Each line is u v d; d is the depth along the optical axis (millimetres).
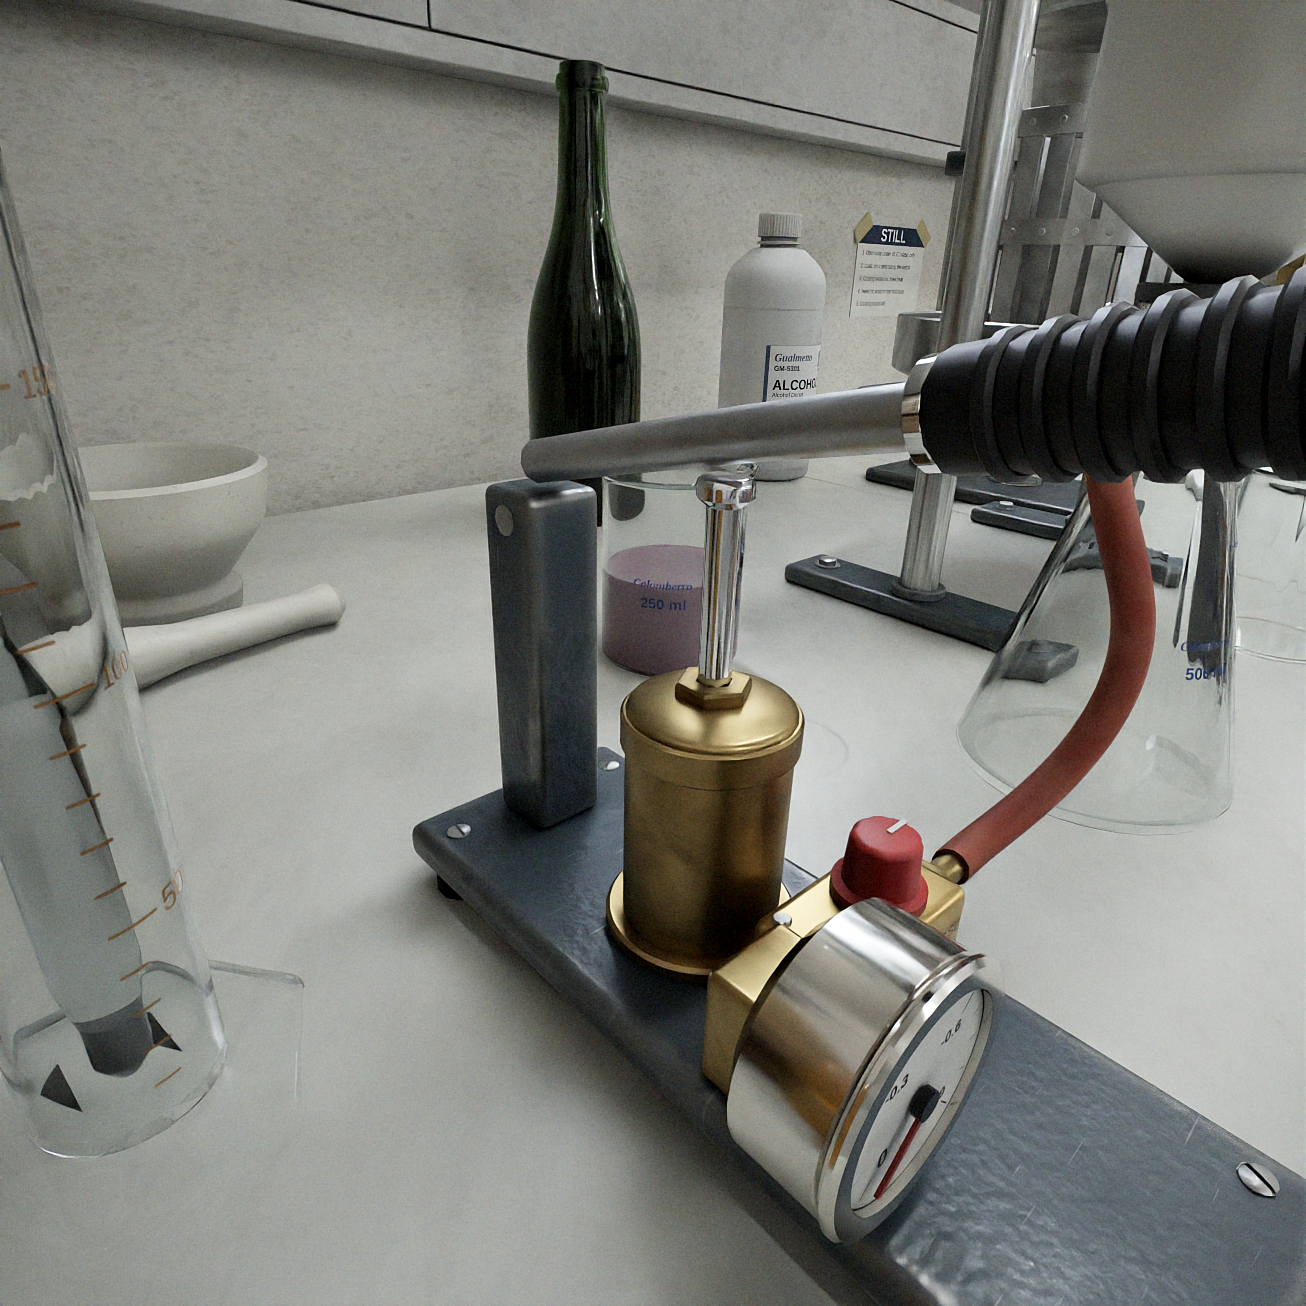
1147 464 112
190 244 575
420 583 521
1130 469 120
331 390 670
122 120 529
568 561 232
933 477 456
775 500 736
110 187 536
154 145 544
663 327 876
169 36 532
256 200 593
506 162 705
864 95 900
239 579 479
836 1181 126
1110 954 249
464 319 726
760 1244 172
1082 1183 165
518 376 779
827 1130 128
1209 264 258
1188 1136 174
